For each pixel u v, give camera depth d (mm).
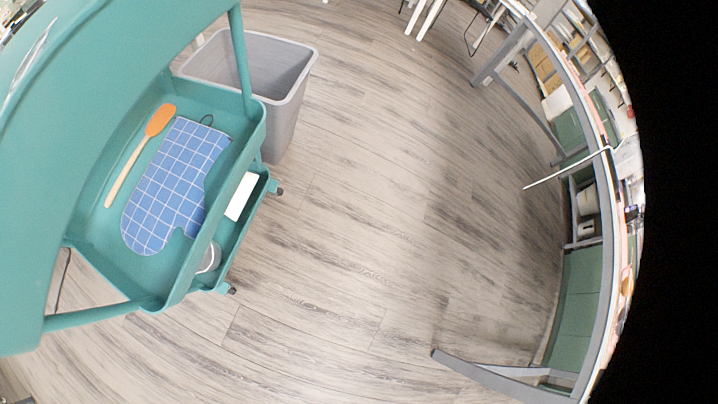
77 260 749
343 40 1086
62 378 560
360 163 875
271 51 561
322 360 682
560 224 807
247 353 688
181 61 1031
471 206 835
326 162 873
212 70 601
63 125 70
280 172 860
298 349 695
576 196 693
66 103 66
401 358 672
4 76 97
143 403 594
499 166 901
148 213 366
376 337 702
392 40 1119
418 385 630
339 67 1017
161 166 387
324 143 895
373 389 640
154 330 696
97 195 393
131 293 302
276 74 641
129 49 85
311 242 795
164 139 404
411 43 1129
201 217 371
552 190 881
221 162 415
